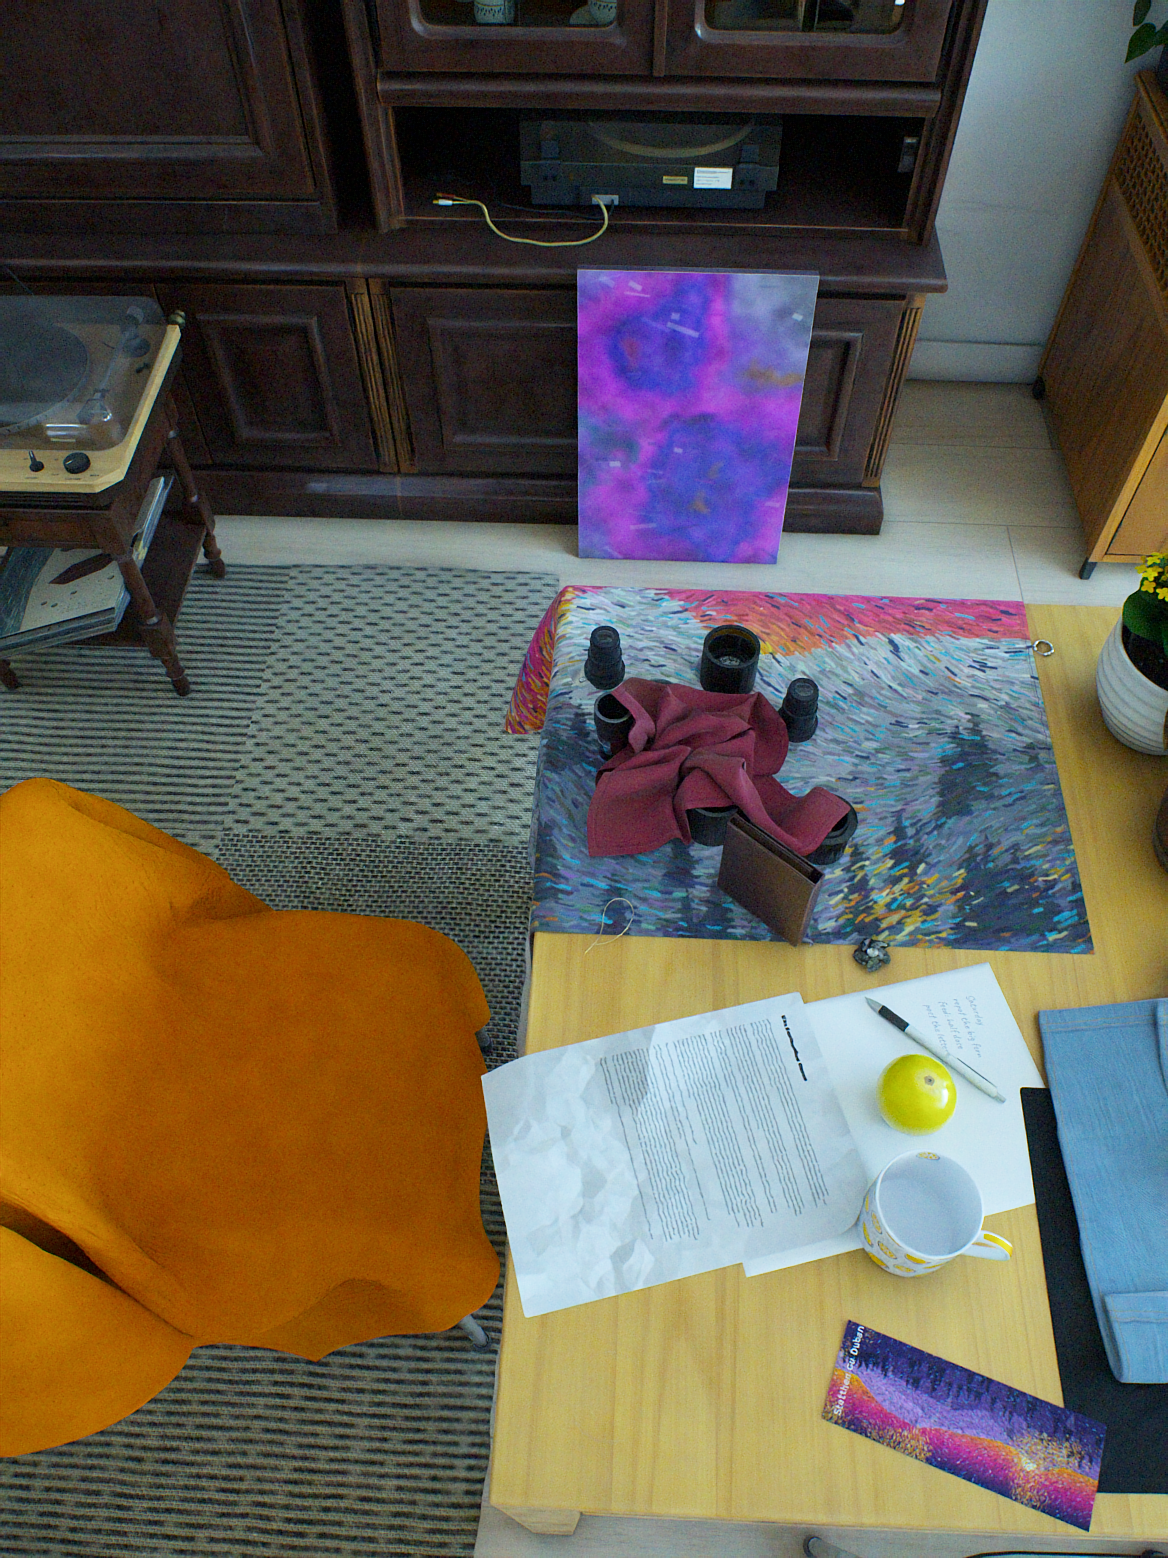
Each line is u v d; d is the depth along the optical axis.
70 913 1.177
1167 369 2.004
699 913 1.116
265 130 1.873
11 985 1.106
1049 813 1.175
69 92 1.855
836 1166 0.982
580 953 1.095
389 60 1.813
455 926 1.941
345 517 2.481
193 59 1.805
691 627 1.316
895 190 2.082
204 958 1.361
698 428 2.175
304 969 1.387
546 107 1.869
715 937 1.102
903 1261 0.890
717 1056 1.037
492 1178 1.712
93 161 1.927
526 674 1.459
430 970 1.396
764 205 2.056
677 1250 0.946
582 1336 0.911
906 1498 0.848
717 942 1.100
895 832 1.165
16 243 2.048
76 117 1.888
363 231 2.055
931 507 2.492
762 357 2.064
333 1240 1.204
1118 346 2.216
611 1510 0.847
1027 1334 0.909
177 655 2.137
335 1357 1.578
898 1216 0.955
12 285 2.080
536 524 2.470
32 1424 1.091
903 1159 0.918
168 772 2.117
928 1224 0.951
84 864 1.180
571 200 2.031
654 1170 0.982
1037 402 2.683
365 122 1.891
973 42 1.742
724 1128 1.001
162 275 2.067
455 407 2.266
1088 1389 0.885
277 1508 1.479
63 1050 1.168
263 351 2.170
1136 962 1.085
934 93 1.809
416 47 1.795
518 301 2.062
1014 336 2.632
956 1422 0.874
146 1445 1.519
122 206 2.019
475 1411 1.541
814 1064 1.032
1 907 1.094
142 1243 1.190
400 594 2.354
